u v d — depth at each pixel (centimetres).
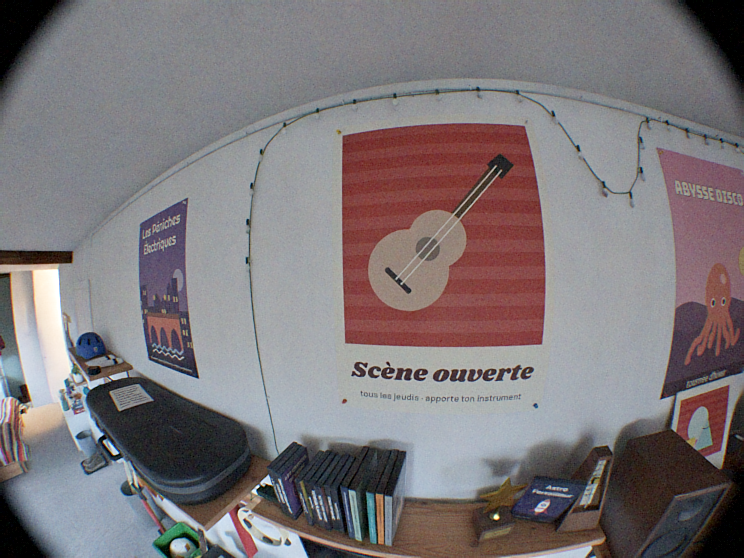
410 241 46.5
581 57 23.5
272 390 57.0
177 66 26.1
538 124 37.7
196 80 32.2
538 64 30.2
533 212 39.9
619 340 35.1
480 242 43.1
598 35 16.8
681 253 27.8
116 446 37.2
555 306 39.7
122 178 59.7
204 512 32.4
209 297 61.4
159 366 73.7
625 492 22.4
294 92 45.8
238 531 59.6
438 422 46.6
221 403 63.3
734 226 19.1
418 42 31.4
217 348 61.6
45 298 187.3
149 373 77.6
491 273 42.8
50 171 32.0
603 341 36.4
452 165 43.5
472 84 40.7
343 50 33.8
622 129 30.7
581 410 37.7
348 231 49.5
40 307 176.3
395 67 39.4
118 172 54.5
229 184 58.0
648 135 28.0
